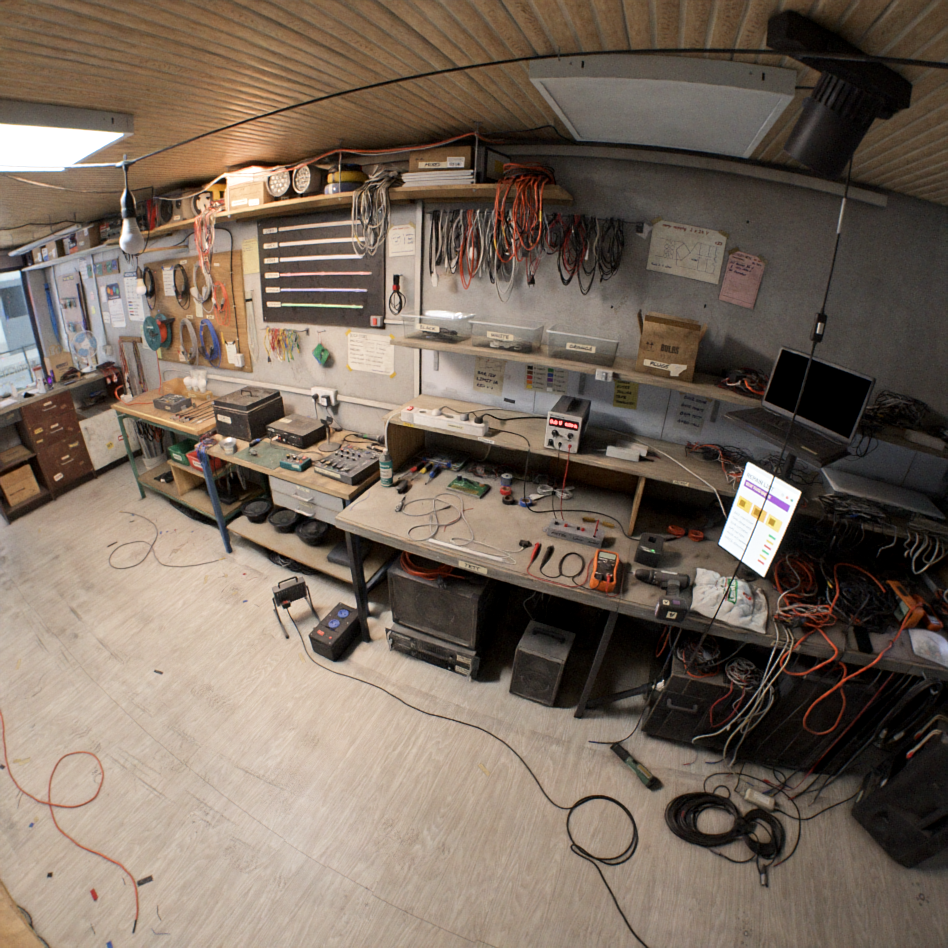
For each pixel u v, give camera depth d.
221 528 2.560
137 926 0.832
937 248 1.096
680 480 1.558
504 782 1.531
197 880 1.020
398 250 1.960
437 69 0.876
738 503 1.423
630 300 1.695
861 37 0.429
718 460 1.698
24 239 2.730
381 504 1.869
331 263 2.105
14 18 0.351
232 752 1.499
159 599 2.205
